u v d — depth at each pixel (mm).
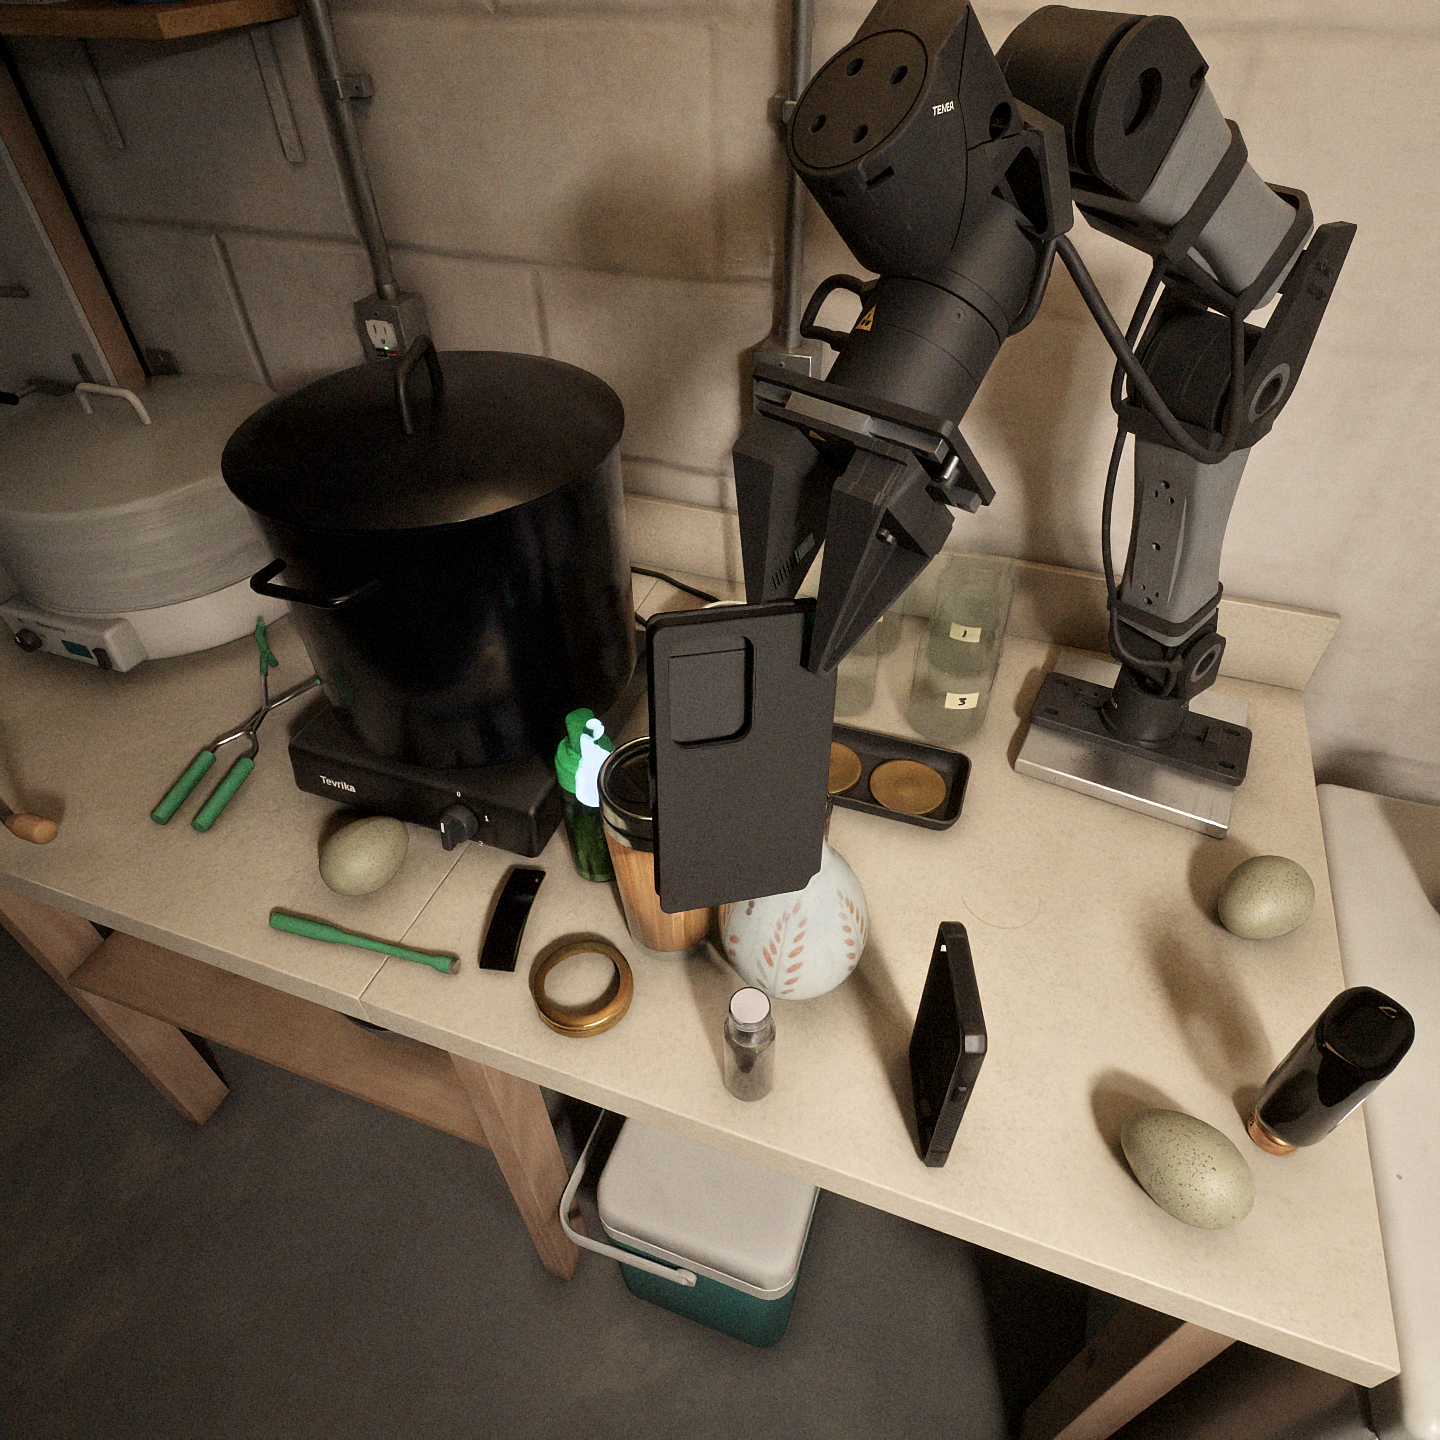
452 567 631
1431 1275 578
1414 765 960
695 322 916
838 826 816
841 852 794
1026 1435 1158
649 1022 681
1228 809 800
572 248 911
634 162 838
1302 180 684
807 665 441
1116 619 751
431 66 845
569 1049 666
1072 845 795
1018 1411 1217
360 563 625
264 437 673
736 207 833
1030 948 721
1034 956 716
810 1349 1272
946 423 357
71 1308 1324
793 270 822
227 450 680
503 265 948
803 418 389
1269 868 702
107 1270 1360
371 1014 711
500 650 690
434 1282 1341
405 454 642
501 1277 1344
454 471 628
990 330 387
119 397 938
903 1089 640
